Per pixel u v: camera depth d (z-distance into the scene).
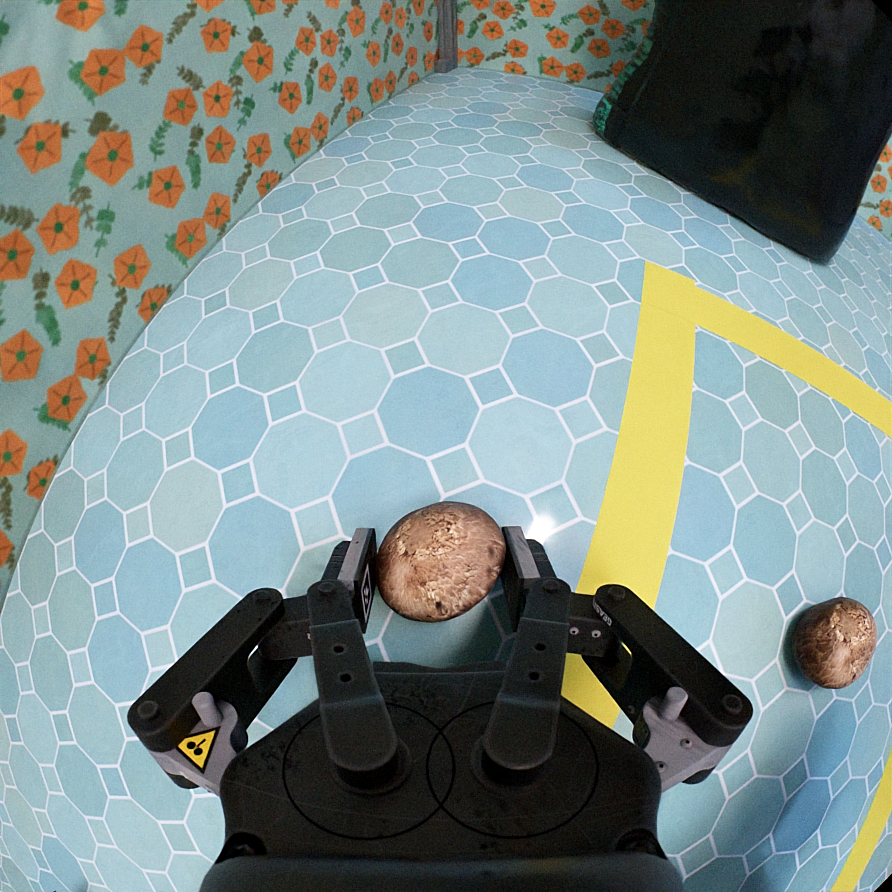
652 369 0.196
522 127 0.314
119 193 0.163
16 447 0.155
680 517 0.165
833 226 0.198
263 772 0.055
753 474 0.171
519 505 0.172
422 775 0.057
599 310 0.213
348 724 0.060
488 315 0.213
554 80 0.383
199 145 0.196
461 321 0.212
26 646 0.144
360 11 0.234
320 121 0.287
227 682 0.080
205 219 0.236
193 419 0.197
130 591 0.161
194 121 0.181
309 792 0.052
